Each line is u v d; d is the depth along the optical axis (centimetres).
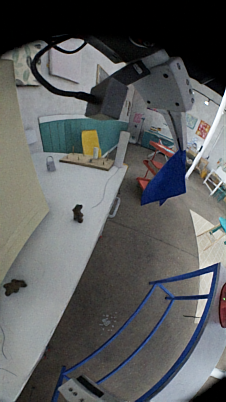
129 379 30.5
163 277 86.0
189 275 40.9
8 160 10.8
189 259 95.5
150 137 293.7
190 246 105.1
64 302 16.7
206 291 70.9
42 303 16.1
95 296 77.9
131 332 60.2
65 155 50.2
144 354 46.1
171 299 66.5
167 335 53.6
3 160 10.0
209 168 265.0
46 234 23.9
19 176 14.2
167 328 57.8
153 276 87.0
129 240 106.9
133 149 298.7
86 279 85.3
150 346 50.1
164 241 107.8
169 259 96.1
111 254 98.3
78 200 30.2
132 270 90.4
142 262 94.6
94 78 43.8
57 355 46.6
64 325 63.1
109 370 39.2
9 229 16.5
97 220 26.7
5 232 15.7
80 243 23.2
